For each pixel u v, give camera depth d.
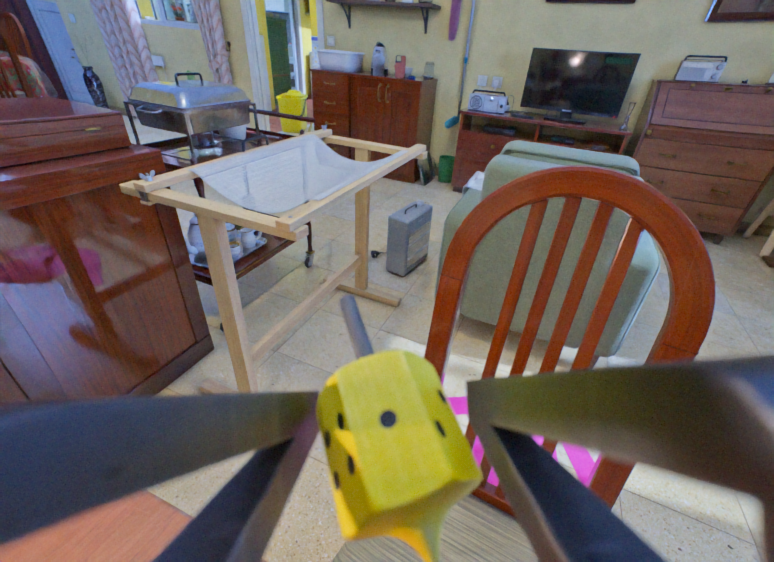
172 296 1.318
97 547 0.345
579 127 2.771
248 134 1.827
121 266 1.125
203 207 0.896
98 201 1.023
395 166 1.259
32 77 3.131
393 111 3.274
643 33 2.736
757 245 2.856
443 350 0.590
